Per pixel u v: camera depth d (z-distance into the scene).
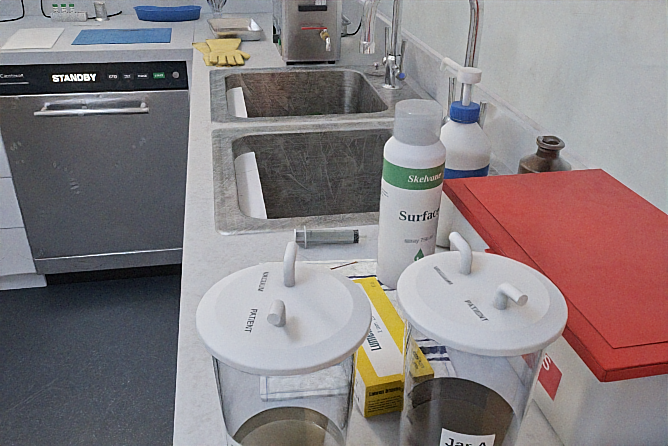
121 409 1.782
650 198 0.800
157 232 2.206
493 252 0.638
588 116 0.922
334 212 1.365
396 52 1.506
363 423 0.584
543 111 1.048
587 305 0.539
